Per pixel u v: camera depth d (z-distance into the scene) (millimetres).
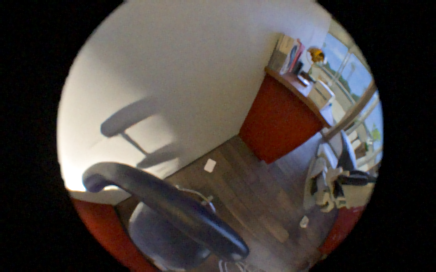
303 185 939
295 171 1043
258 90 659
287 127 597
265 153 914
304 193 866
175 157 657
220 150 1091
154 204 93
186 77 284
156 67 194
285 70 457
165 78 239
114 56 86
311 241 398
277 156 791
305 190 888
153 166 548
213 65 305
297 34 312
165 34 134
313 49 264
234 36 236
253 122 869
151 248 146
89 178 64
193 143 673
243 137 1143
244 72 426
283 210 773
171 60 207
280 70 427
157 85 239
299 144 559
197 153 862
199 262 155
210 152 1053
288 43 287
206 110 492
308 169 1064
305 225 588
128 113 226
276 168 1047
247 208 792
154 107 288
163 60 192
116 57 92
